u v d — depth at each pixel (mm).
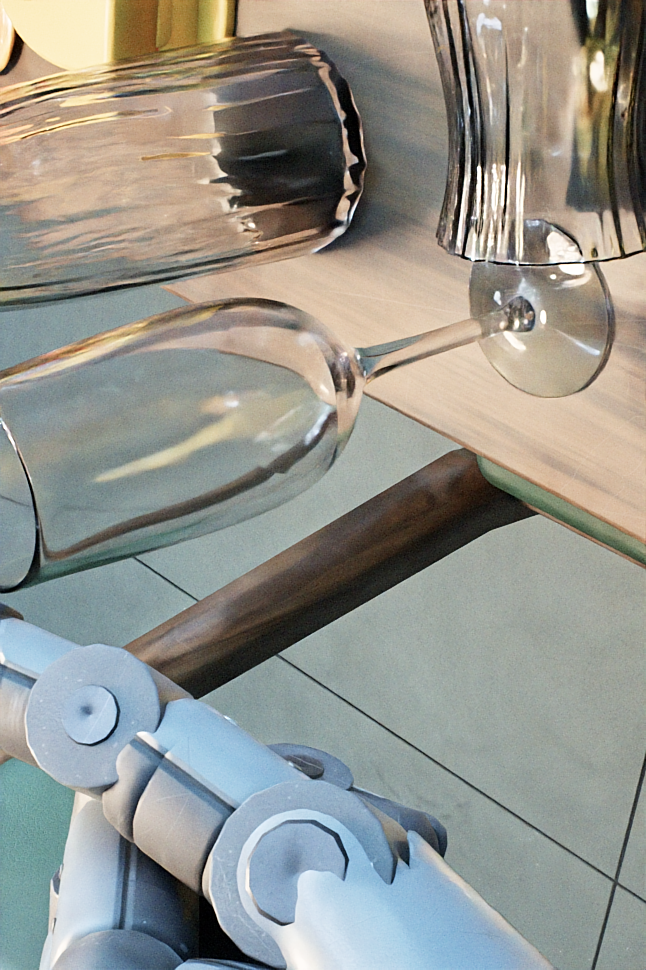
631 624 1581
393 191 596
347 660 1887
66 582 2251
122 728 217
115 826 219
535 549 1640
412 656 1810
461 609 1736
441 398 609
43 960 246
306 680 1949
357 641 1866
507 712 1732
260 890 203
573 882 1735
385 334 619
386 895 200
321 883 201
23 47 723
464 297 587
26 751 225
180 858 213
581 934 1748
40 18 632
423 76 570
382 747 1888
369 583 1003
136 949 205
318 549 993
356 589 997
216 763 213
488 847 1812
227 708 2075
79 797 244
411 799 1879
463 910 200
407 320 609
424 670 1803
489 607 1707
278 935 202
